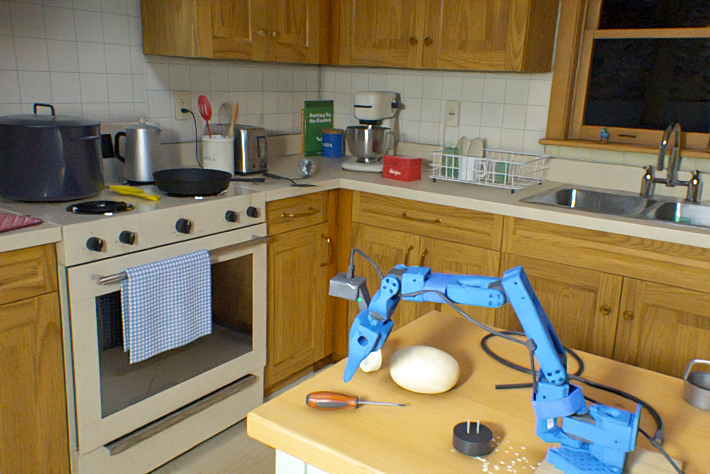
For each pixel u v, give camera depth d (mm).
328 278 2865
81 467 1984
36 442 1892
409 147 3267
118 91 2590
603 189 2712
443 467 840
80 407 1931
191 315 2109
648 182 2567
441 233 2560
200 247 2187
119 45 2563
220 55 2567
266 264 2519
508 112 2974
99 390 1972
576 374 1101
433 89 3169
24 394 1831
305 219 2665
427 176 2899
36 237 1743
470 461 855
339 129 3388
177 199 2197
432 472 828
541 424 842
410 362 1013
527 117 2928
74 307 1857
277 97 3302
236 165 2702
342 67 3453
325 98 3554
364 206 2755
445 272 2583
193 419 2315
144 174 2404
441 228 2560
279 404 974
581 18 2770
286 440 911
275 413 950
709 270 2046
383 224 2713
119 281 1959
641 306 2178
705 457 896
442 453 869
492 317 2498
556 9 2762
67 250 1817
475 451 855
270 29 2760
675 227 2084
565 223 2240
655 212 2375
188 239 2184
